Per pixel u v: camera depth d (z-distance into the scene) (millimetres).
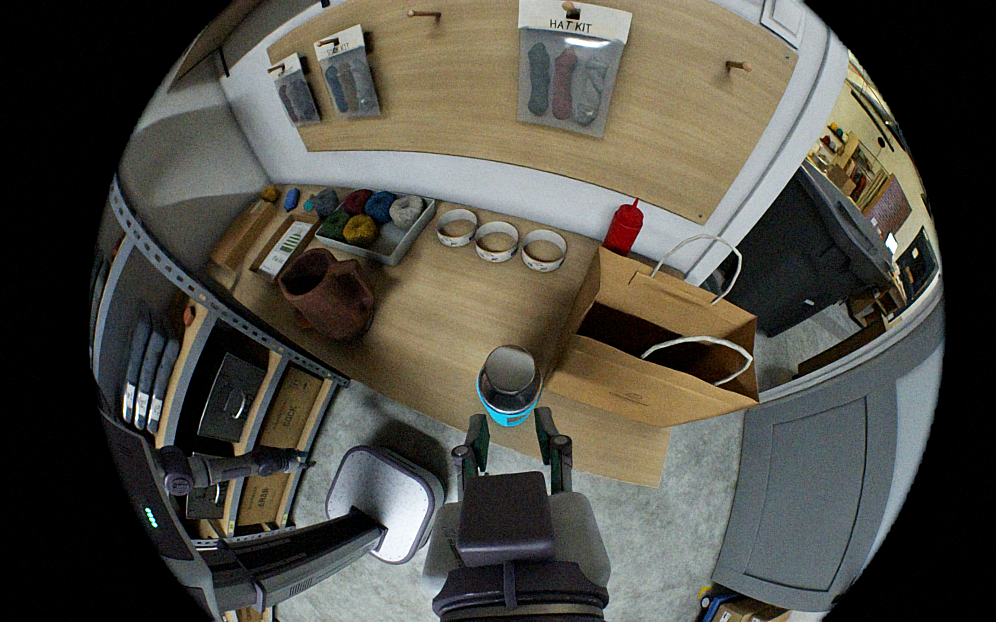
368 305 452
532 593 55
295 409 929
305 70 319
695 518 963
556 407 444
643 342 431
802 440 704
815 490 497
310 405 1030
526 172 521
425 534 809
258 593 147
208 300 425
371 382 449
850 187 769
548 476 1101
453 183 608
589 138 390
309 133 508
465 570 64
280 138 550
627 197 486
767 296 1163
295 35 220
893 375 263
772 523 638
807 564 291
